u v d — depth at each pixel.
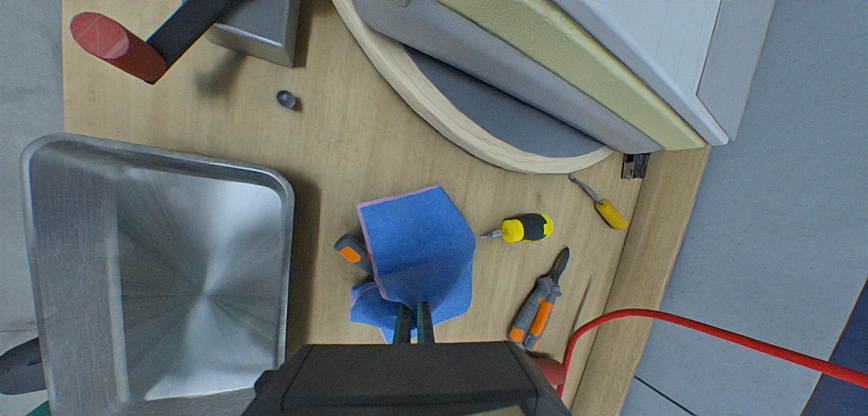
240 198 0.163
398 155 0.216
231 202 0.161
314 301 0.211
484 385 0.065
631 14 0.111
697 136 0.202
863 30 0.233
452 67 0.176
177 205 0.149
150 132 0.143
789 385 0.257
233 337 0.179
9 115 0.534
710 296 0.330
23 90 0.536
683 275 0.362
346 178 0.201
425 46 0.145
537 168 0.241
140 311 0.151
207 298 0.166
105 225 0.133
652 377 0.382
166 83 0.141
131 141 0.140
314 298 0.211
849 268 0.231
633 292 0.407
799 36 0.274
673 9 0.125
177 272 0.156
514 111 0.209
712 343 0.322
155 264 0.150
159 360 0.161
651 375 0.384
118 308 0.145
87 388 0.134
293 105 0.174
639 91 0.154
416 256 0.216
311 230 0.198
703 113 0.168
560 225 0.337
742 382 0.291
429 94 0.177
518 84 0.170
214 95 0.153
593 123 0.209
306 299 0.208
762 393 0.275
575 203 0.342
